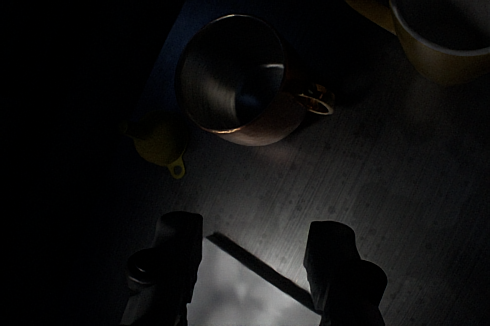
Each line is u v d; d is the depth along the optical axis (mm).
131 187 401
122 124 334
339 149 314
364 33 315
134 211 396
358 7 260
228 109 351
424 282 272
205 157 367
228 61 335
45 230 1744
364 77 311
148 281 82
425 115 287
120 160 413
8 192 1931
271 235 329
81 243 427
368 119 306
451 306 260
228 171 354
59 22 1539
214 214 355
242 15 265
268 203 334
